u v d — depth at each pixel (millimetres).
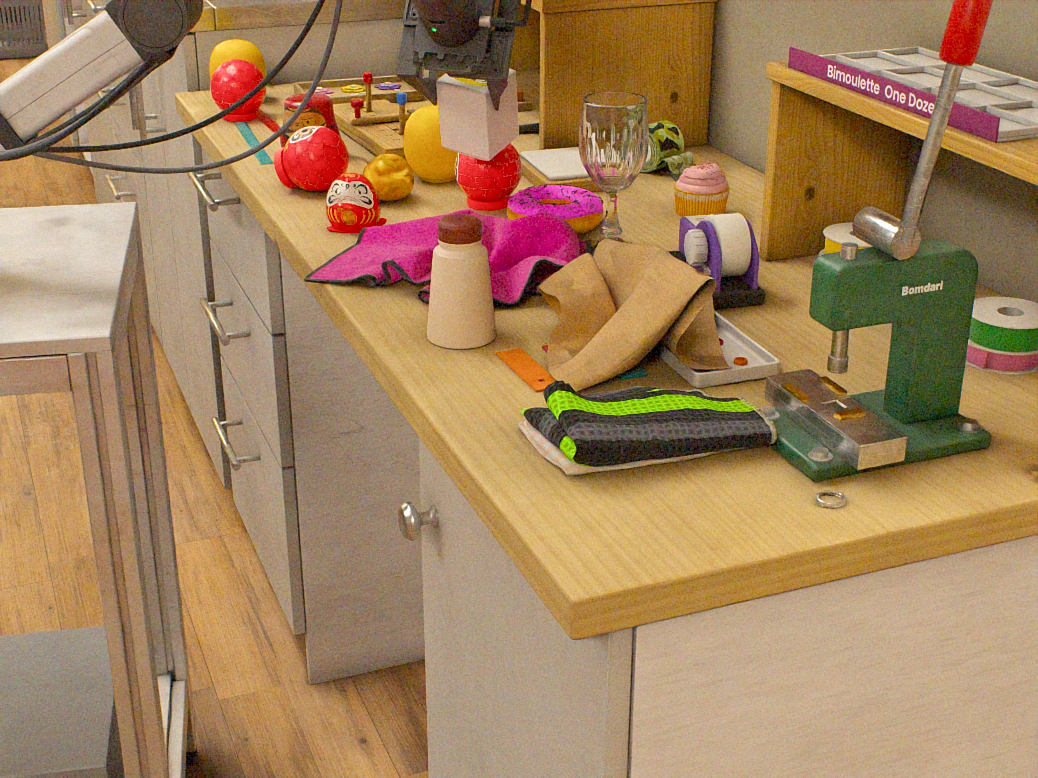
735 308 1357
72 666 1735
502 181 1605
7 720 1640
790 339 1289
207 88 2176
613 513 1002
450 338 1262
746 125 1800
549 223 1442
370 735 2015
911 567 1013
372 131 1866
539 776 1116
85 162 1415
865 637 1023
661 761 996
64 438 2853
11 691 1689
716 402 1117
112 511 1383
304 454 1969
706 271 1358
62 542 2489
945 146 1173
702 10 1811
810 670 1015
